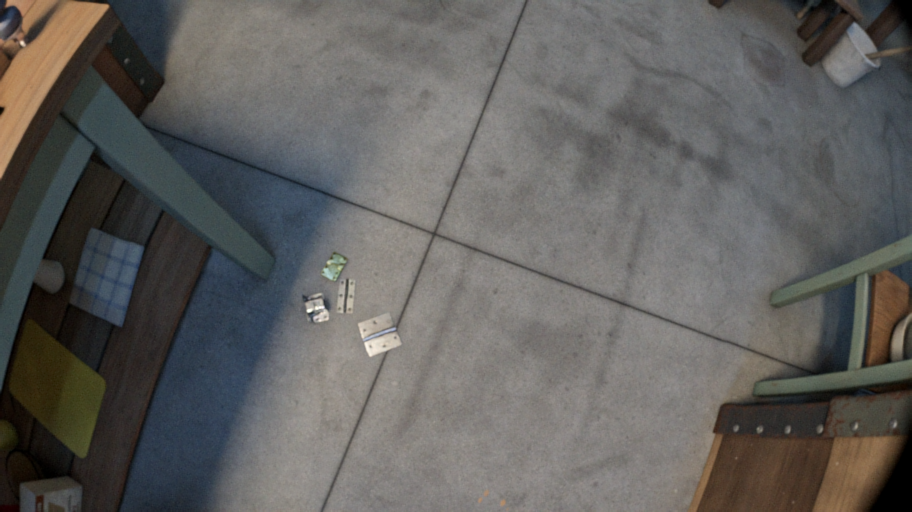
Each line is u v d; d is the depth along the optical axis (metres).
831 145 1.234
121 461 0.692
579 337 1.022
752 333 1.025
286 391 0.968
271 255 1.062
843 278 0.754
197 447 0.914
